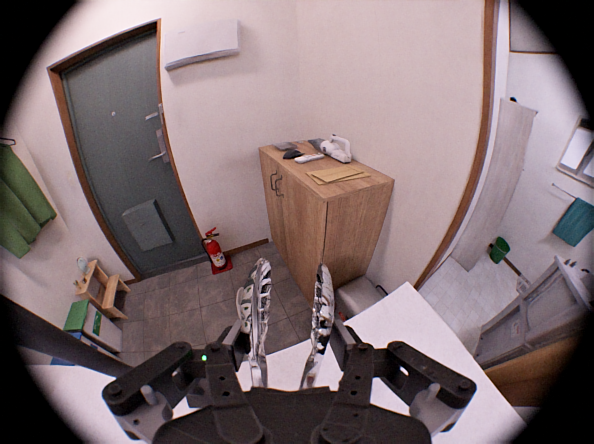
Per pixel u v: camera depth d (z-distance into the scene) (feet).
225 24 1.652
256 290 0.435
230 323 3.363
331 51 2.063
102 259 2.946
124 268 3.517
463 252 3.894
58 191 1.342
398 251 2.359
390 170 2.120
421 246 1.940
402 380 0.175
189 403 0.390
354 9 1.129
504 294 2.497
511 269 3.049
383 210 2.337
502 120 1.593
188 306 3.603
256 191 4.411
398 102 1.585
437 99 1.117
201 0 1.097
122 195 3.000
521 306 1.036
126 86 1.730
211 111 2.925
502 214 2.386
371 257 2.980
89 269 2.281
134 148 2.683
